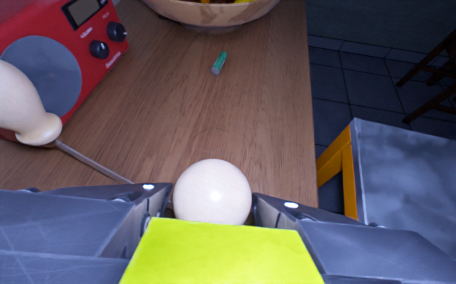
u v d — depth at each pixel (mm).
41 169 241
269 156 271
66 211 52
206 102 315
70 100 265
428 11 1475
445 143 299
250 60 377
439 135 1378
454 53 1217
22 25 198
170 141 274
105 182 238
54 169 243
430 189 258
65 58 245
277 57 387
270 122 302
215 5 293
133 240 63
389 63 1782
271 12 479
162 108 303
